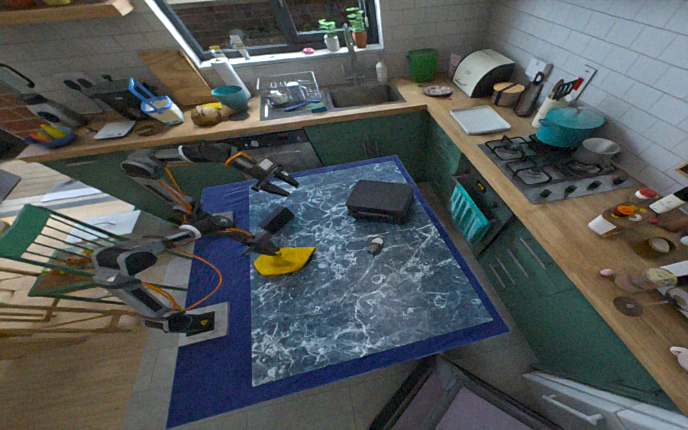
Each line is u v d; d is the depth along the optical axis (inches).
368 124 57.84
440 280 32.66
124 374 53.65
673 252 27.33
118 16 43.62
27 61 46.56
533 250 37.12
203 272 34.51
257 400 25.10
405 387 44.57
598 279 27.90
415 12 52.44
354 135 60.00
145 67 51.30
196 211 35.06
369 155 67.59
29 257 73.72
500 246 47.01
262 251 31.42
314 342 28.34
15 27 42.22
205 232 25.90
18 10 36.96
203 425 47.79
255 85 59.19
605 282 27.66
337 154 64.68
